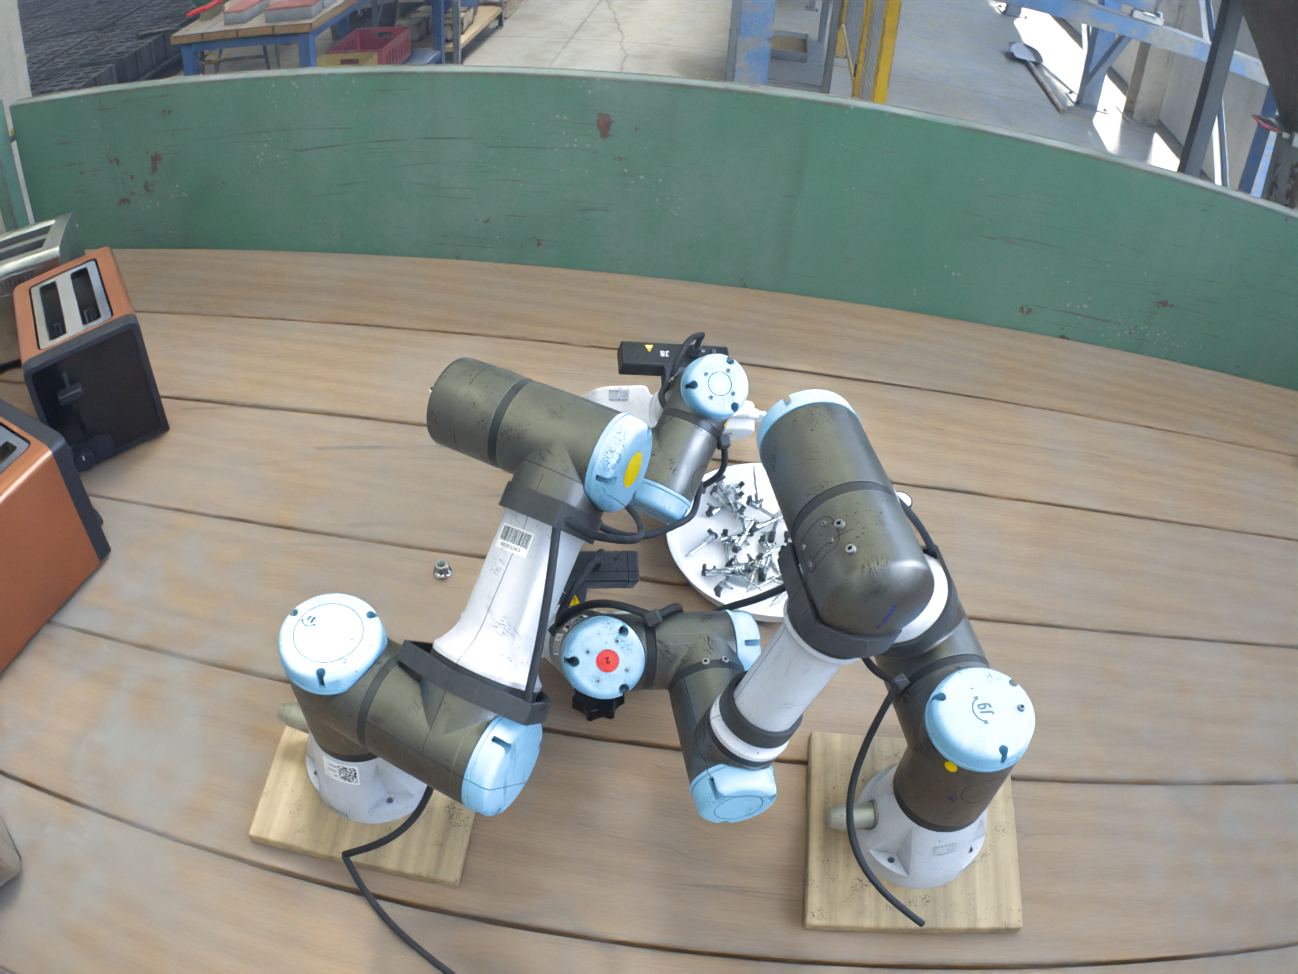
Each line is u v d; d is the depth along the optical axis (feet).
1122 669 3.341
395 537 3.605
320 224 5.013
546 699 2.376
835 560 1.871
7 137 4.556
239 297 4.766
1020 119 15.639
